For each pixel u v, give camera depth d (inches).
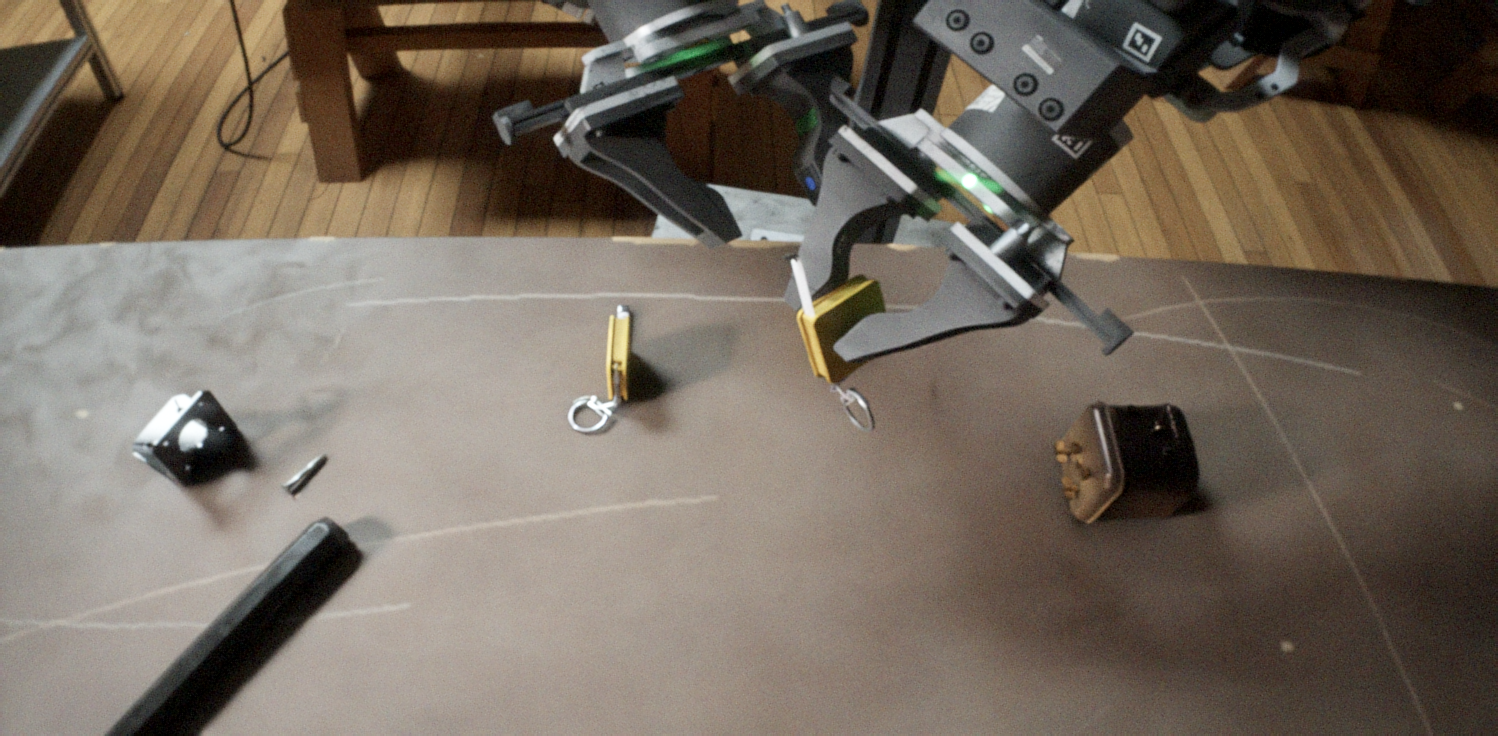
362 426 21.02
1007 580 19.91
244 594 17.74
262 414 20.99
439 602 18.85
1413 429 22.85
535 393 21.81
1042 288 14.57
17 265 23.06
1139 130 80.73
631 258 24.23
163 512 19.38
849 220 15.67
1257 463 21.94
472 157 73.14
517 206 70.39
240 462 20.25
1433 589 20.13
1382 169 81.92
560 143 15.62
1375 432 22.71
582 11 23.17
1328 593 20.01
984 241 14.81
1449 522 21.24
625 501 20.44
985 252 14.29
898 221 34.66
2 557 18.27
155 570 18.59
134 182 70.31
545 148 74.08
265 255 23.66
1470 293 26.10
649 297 23.56
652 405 21.83
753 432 21.60
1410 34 99.44
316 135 67.83
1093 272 25.04
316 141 68.20
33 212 68.09
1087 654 19.03
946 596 19.64
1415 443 22.59
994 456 21.63
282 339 22.20
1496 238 78.32
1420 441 22.64
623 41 15.07
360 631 18.34
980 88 82.04
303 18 61.03
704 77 66.51
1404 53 96.23
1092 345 23.63
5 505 19.00
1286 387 23.33
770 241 24.83
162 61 79.62
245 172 71.28
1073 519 20.82
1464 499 21.67
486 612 18.81
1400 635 19.42
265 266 23.45
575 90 78.32
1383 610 19.79
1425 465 22.21
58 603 17.86
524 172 72.45
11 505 19.02
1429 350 24.53
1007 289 14.15
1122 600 19.76
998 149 14.05
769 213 46.43
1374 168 81.89
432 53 80.60
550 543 19.77
